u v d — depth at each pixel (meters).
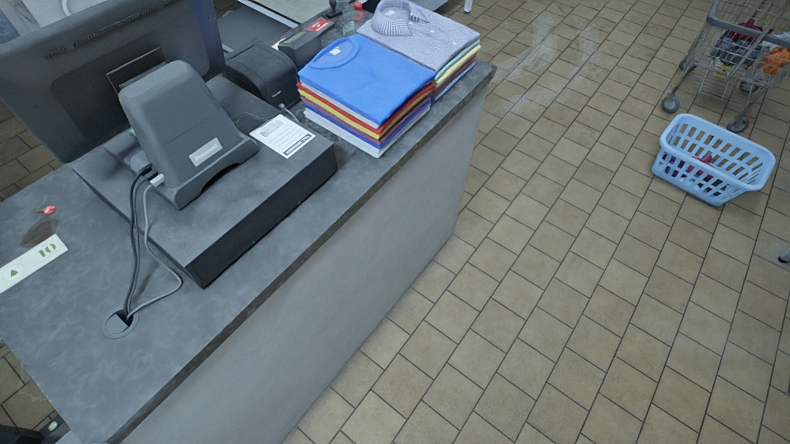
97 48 0.722
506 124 2.824
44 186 1.090
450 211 1.992
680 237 2.309
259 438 1.442
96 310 0.894
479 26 3.532
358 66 1.147
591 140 2.747
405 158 1.194
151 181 0.861
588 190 2.496
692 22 3.623
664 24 3.597
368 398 1.796
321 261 1.121
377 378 1.845
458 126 1.461
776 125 2.861
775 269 2.200
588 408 1.787
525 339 1.959
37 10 2.072
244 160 0.991
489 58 3.265
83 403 0.786
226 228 0.889
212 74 0.991
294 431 1.718
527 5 3.747
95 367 0.825
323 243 1.048
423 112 1.257
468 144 1.669
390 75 1.135
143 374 0.819
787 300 2.097
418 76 1.141
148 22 0.768
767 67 2.407
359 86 1.107
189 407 0.951
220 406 1.075
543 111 2.908
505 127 2.807
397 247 1.604
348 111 1.106
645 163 2.633
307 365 1.459
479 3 3.754
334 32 1.533
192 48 0.883
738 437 1.731
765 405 1.805
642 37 3.473
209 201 0.930
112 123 0.843
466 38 1.297
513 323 2.004
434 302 2.060
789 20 3.668
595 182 2.534
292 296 1.087
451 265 2.183
